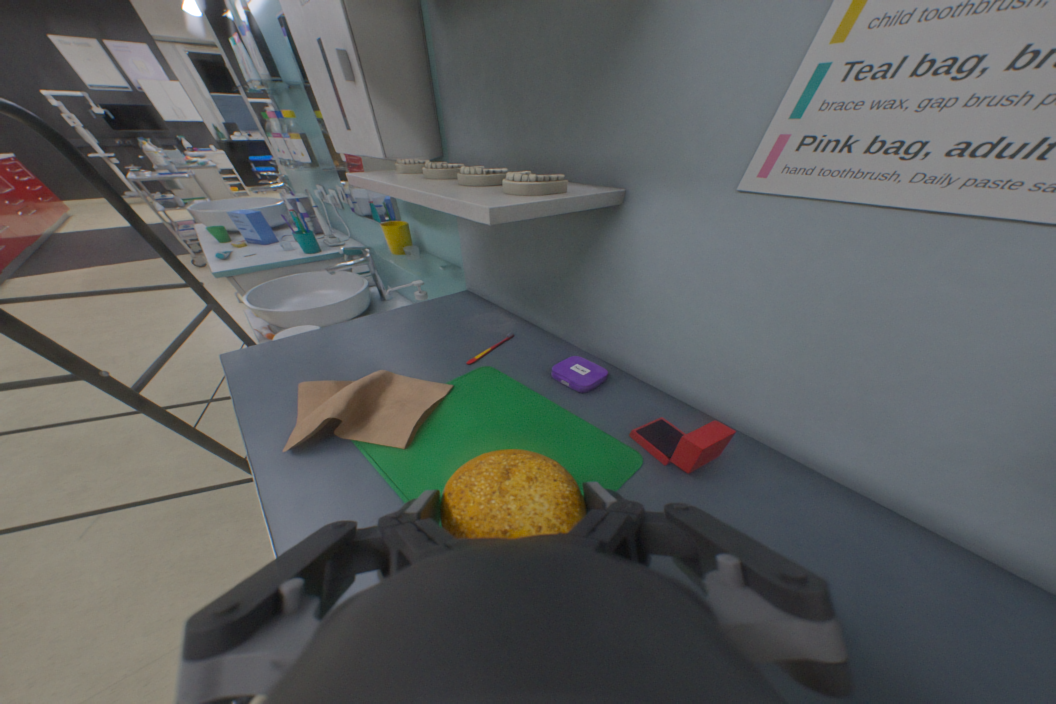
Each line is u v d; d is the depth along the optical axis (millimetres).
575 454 446
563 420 498
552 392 554
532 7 381
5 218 3083
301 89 1021
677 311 453
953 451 312
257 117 1571
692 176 352
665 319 475
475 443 461
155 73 4833
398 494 397
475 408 519
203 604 857
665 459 426
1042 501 286
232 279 1208
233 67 1415
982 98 207
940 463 325
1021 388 260
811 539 356
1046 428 262
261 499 394
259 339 1106
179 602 861
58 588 886
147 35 4601
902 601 309
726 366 442
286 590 78
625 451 451
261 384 569
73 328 2036
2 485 1141
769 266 343
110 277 2732
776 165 296
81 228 4061
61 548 971
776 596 71
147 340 1923
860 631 291
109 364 1727
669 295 449
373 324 745
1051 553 299
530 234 593
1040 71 190
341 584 106
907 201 251
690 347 469
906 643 284
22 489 1129
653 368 544
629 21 321
